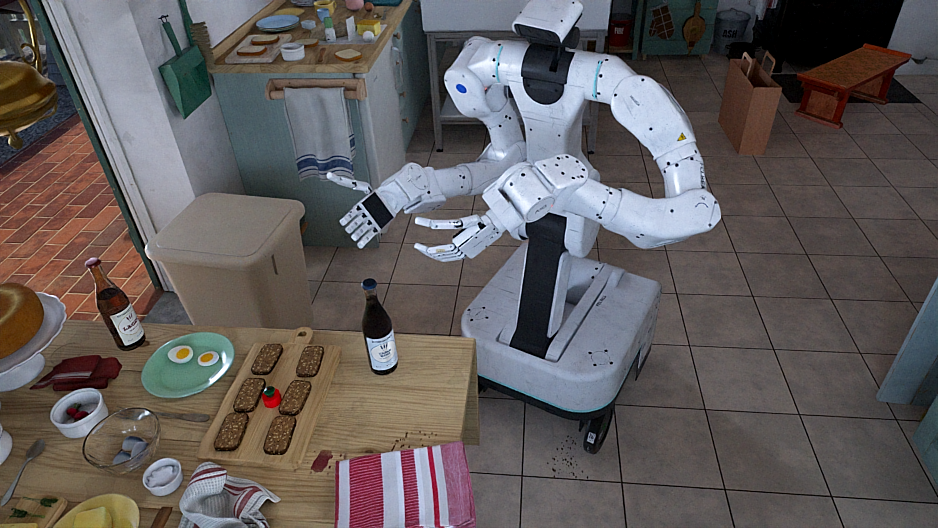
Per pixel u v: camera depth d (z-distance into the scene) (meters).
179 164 2.352
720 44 4.759
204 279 2.128
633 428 2.072
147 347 1.407
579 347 1.853
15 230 3.210
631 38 4.940
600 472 1.945
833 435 2.017
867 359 2.269
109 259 2.968
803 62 4.590
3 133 0.783
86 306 2.696
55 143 4.020
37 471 1.155
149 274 2.695
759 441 2.011
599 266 2.159
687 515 1.820
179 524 1.048
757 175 3.334
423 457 1.129
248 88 2.532
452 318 2.540
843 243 2.827
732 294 2.582
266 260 2.053
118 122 2.271
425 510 1.050
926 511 1.798
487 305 2.020
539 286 1.787
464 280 2.729
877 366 2.240
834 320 2.436
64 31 2.084
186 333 1.438
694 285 2.638
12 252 3.054
